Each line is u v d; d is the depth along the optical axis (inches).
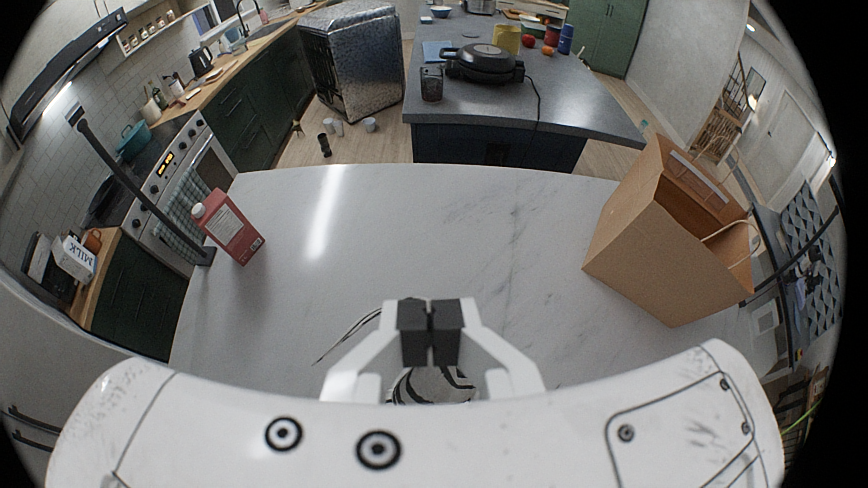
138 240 32.69
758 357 26.55
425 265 23.60
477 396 18.16
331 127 83.92
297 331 21.39
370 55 70.68
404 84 87.10
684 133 73.94
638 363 17.38
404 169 29.26
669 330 18.14
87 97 22.48
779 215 27.77
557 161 35.08
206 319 22.16
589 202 25.84
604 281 21.11
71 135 21.47
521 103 30.95
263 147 72.45
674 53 61.38
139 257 33.10
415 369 4.64
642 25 74.55
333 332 21.24
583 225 24.49
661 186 17.19
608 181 27.25
